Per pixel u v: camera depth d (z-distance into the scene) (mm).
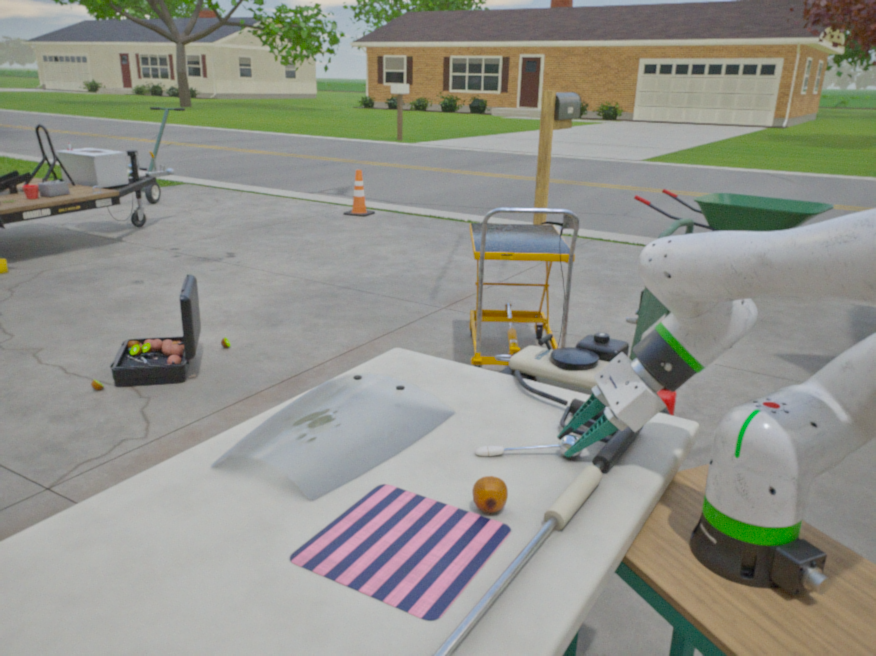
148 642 849
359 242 6391
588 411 1285
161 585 942
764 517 1025
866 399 1056
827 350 4028
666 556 1114
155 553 1004
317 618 890
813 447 1013
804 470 1008
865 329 4396
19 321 4167
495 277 5360
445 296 4856
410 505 1126
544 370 2555
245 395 3278
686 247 1064
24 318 4219
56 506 2416
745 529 1041
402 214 7769
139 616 888
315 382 3435
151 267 5390
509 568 954
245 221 7175
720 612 1000
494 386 1577
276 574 967
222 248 6037
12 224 6730
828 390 1099
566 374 2514
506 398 1519
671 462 1283
